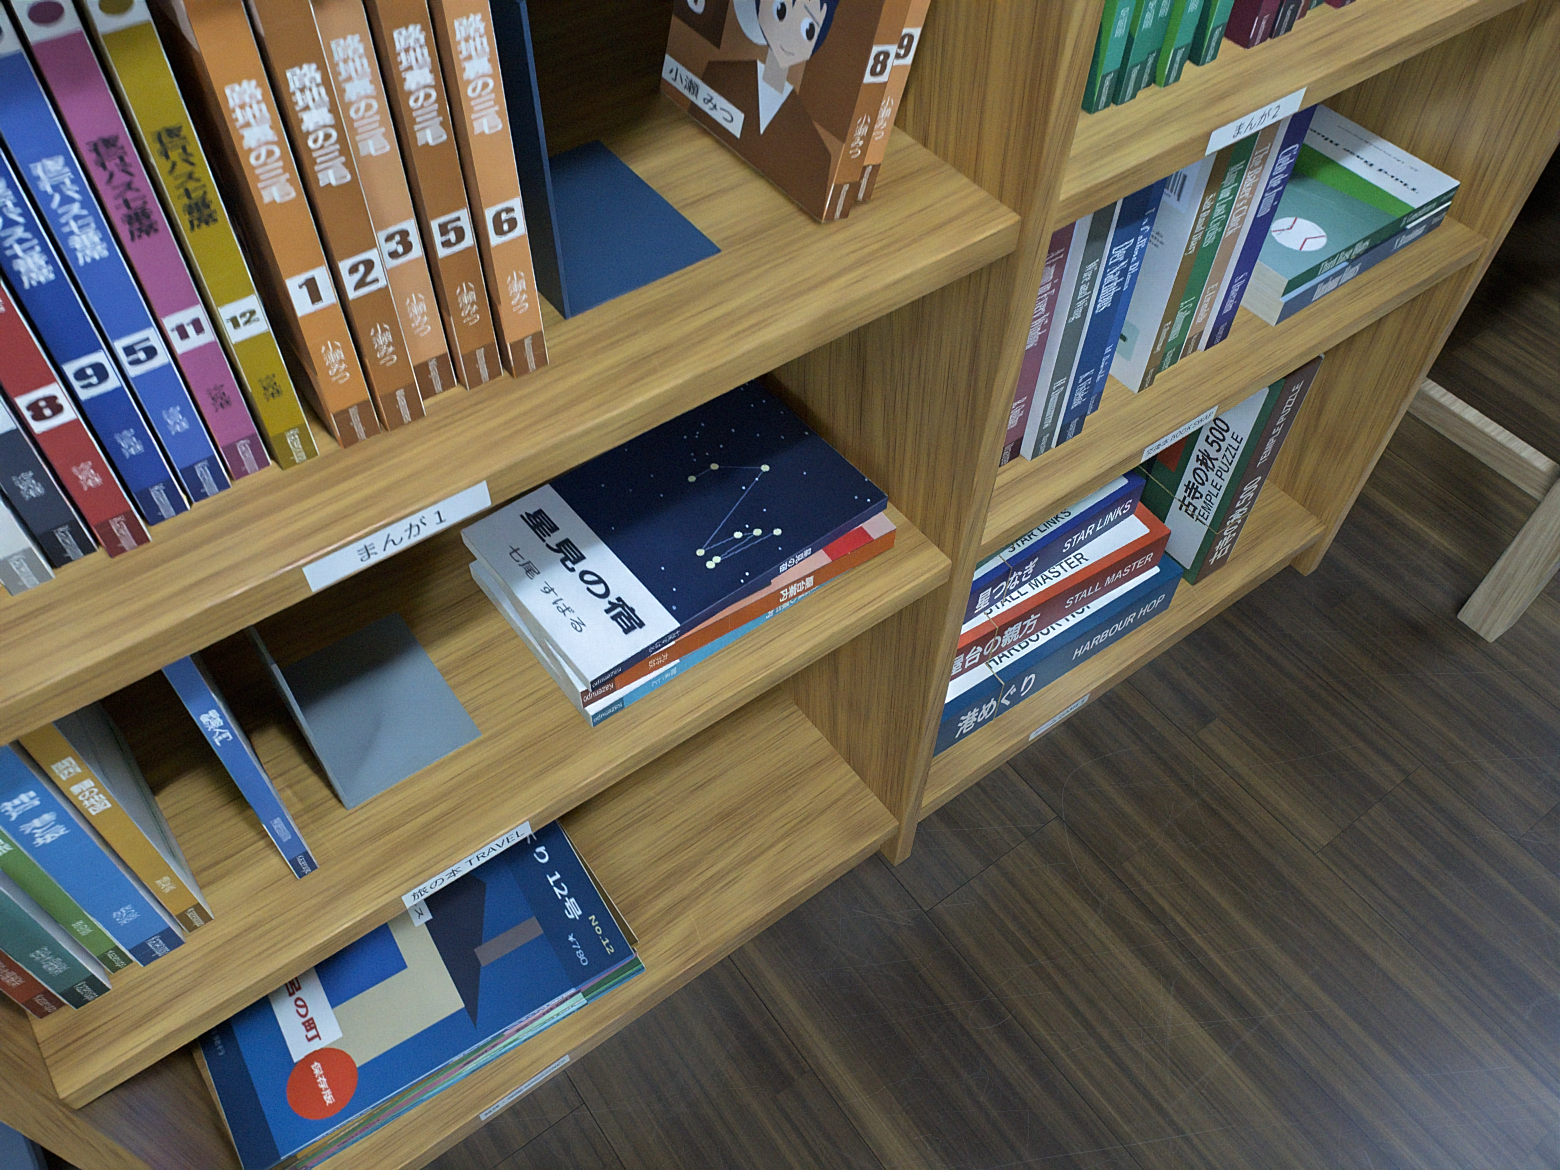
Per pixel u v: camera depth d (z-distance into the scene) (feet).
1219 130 1.984
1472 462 4.479
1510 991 3.294
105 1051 1.837
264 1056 2.781
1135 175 1.923
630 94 1.993
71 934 1.788
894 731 3.042
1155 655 3.912
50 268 1.166
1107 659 3.622
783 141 1.787
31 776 1.525
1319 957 3.341
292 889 1.996
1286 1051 3.187
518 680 2.248
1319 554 4.059
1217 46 2.064
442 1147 2.825
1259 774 3.680
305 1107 2.716
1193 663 3.919
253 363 1.360
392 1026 2.826
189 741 2.158
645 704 2.222
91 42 1.112
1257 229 2.585
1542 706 3.845
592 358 1.613
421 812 2.084
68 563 1.389
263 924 1.960
